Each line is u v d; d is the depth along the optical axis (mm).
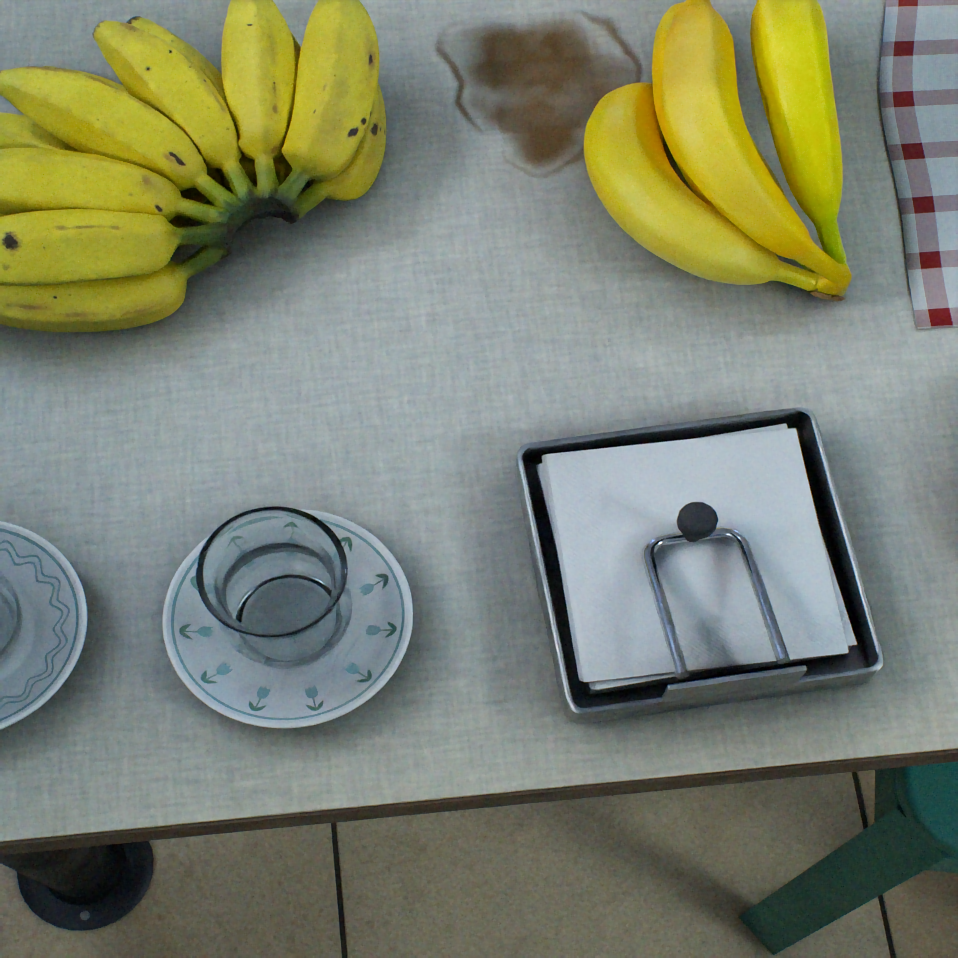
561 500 775
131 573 783
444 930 1430
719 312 840
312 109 815
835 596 756
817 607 754
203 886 1444
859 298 844
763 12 824
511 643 770
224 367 826
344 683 750
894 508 798
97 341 832
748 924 1423
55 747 749
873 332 836
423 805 741
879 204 866
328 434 812
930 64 900
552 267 850
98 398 819
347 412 817
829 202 802
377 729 753
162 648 768
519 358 829
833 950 1425
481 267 850
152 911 1435
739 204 775
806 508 774
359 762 747
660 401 820
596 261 852
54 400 819
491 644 770
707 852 1457
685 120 770
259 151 821
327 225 860
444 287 845
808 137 793
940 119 886
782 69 798
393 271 849
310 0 917
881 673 765
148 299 808
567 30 910
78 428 813
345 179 836
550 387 823
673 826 1466
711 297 843
